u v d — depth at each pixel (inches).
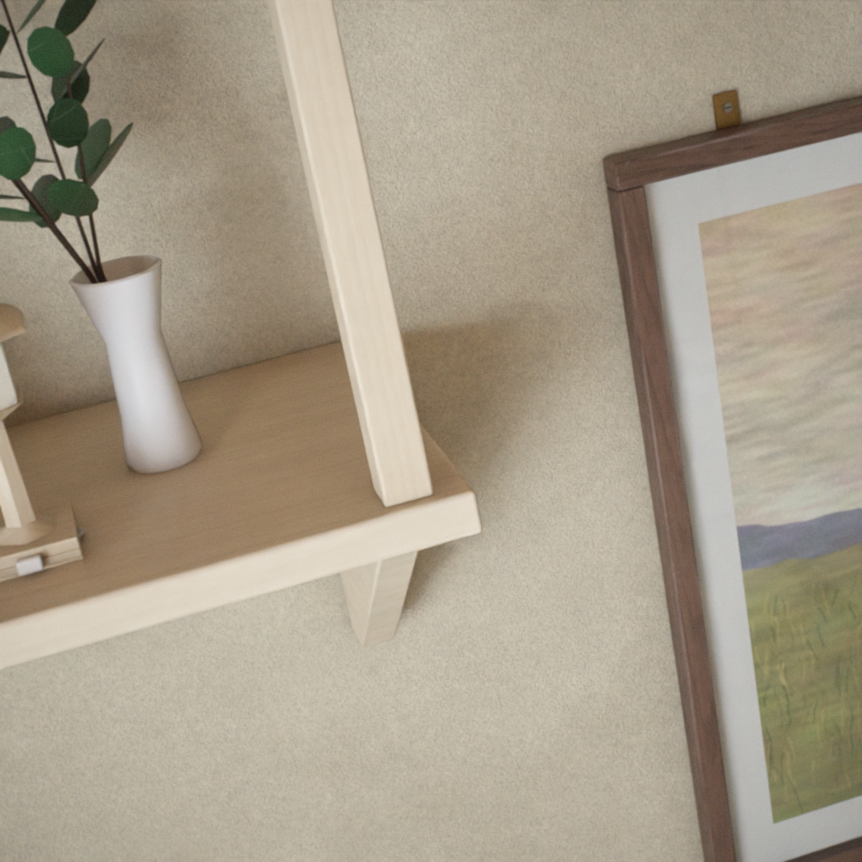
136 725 42.29
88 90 33.74
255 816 43.99
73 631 29.58
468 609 43.63
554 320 41.66
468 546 43.05
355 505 31.12
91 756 42.25
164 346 34.19
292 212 39.12
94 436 37.26
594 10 39.41
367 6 38.05
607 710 45.71
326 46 27.76
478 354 41.44
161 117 37.67
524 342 41.64
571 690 45.22
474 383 41.66
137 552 30.98
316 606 42.50
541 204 40.61
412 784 44.90
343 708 43.63
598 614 44.67
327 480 32.47
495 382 41.79
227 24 37.39
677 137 40.94
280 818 44.20
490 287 40.96
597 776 46.32
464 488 30.92
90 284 32.96
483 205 40.25
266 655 42.59
